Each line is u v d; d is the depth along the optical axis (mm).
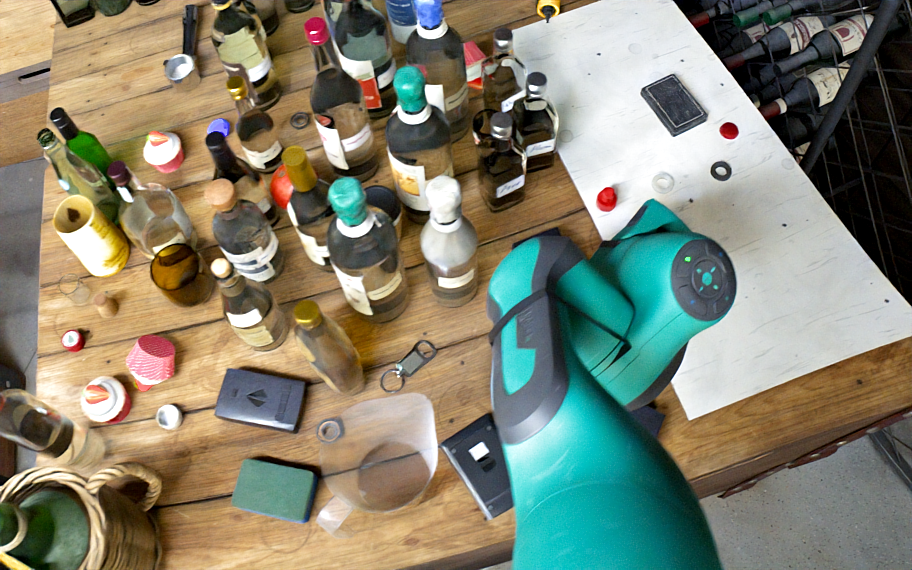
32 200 2352
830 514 1108
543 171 1004
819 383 665
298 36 1358
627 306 525
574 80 1096
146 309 1022
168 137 1187
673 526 277
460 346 854
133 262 1090
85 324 1027
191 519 773
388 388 841
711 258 493
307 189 863
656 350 487
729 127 933
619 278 569
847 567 1053
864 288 712
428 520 703
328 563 696
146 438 870
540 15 1215
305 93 1251
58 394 948
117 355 976
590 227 916
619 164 964
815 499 1129
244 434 844
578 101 1065
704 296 478
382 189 950
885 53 1144
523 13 1239
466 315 883
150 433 874
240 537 743
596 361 501
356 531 716
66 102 1402
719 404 684
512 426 385
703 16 1413
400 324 902
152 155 1178
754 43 1313
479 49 1148
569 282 521
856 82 967
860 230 1317
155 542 732
